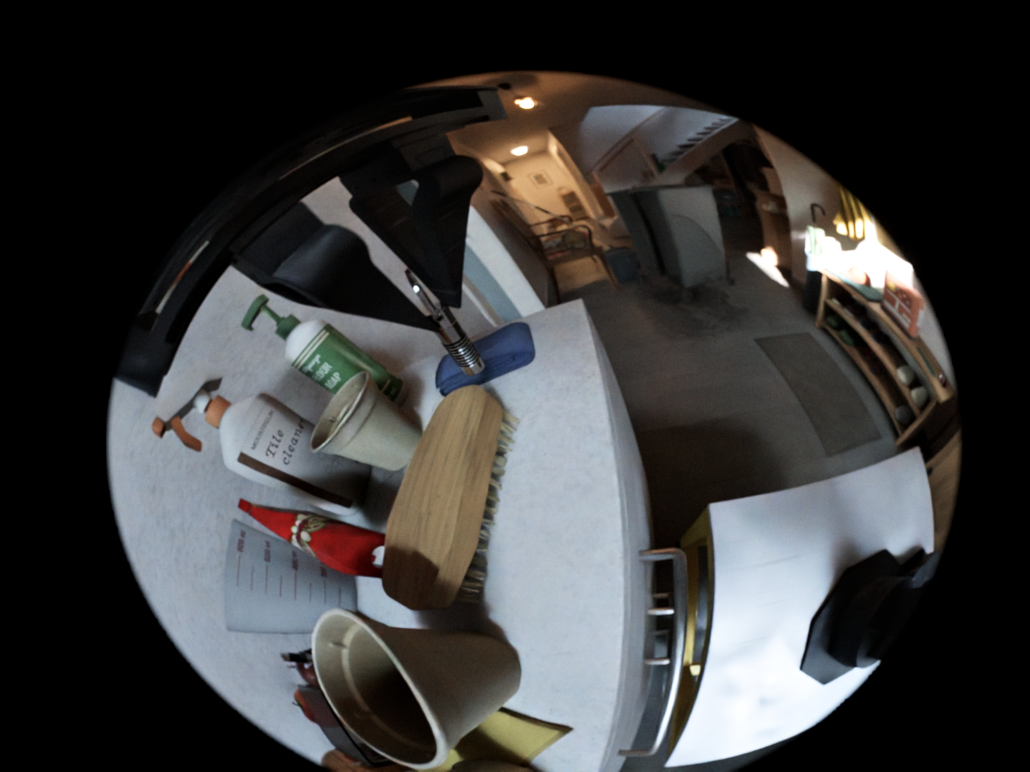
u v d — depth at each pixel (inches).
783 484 26.03
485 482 5.72
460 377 9.29
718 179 46.40
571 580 4.79
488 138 44.71
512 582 5.27
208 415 3.93
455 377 9.20
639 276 61.83
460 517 4.83
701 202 26.46
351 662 2.78
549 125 38.49
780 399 31.38
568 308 10.18
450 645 3.27
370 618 6.20
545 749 2.04
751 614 6.58
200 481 4.93
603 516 5.27
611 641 3.71
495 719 3.03
